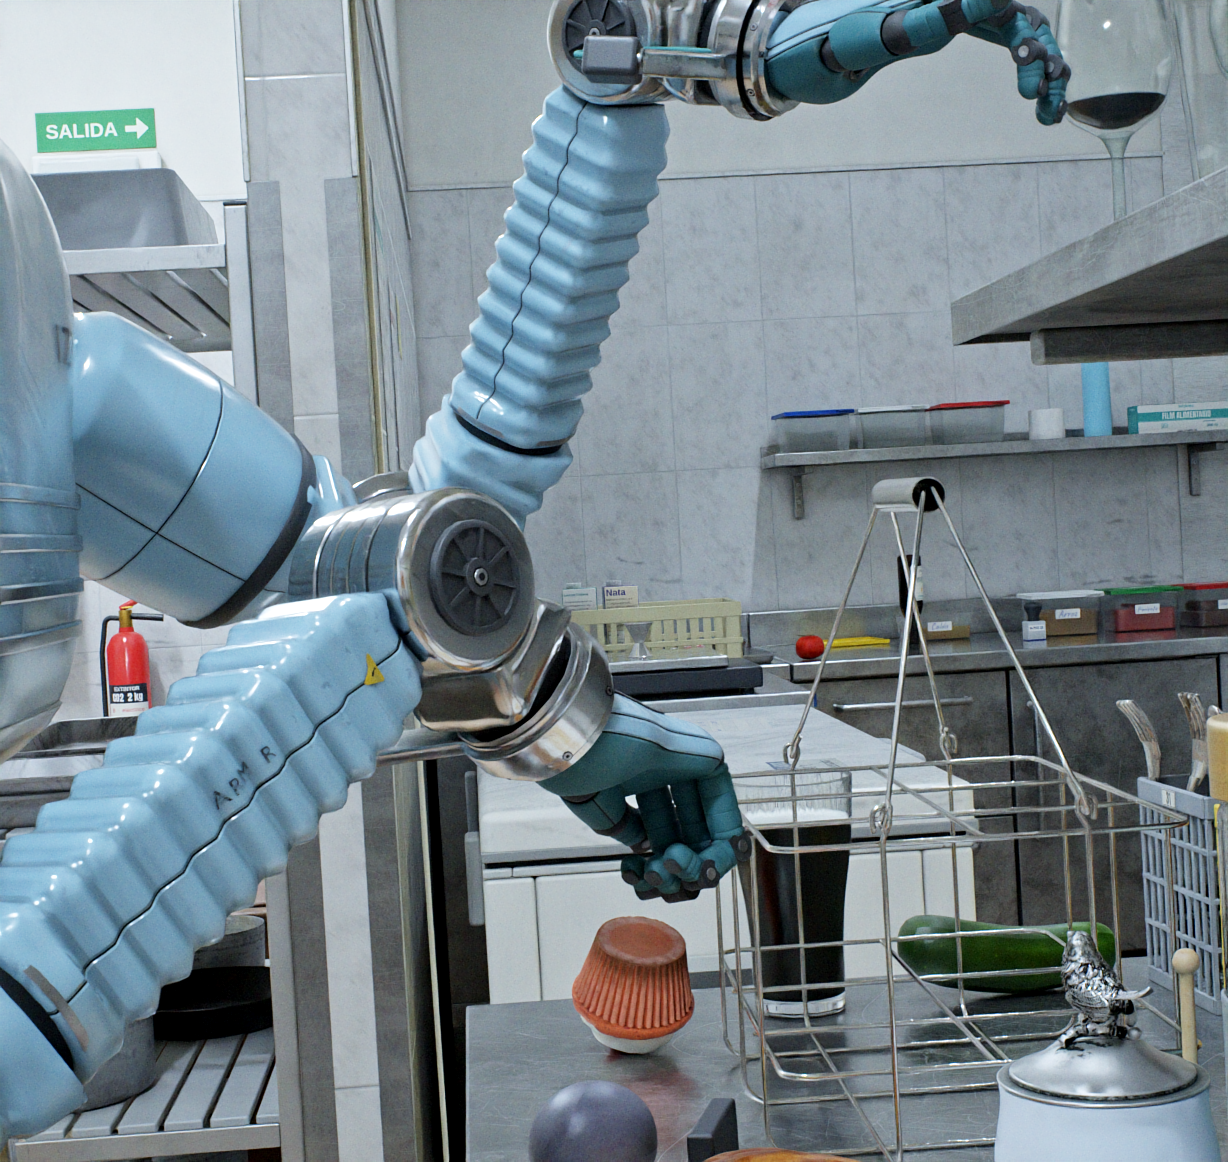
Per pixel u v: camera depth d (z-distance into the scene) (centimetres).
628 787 84.1
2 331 72.3
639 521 532.0
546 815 254.3
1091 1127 84.3
